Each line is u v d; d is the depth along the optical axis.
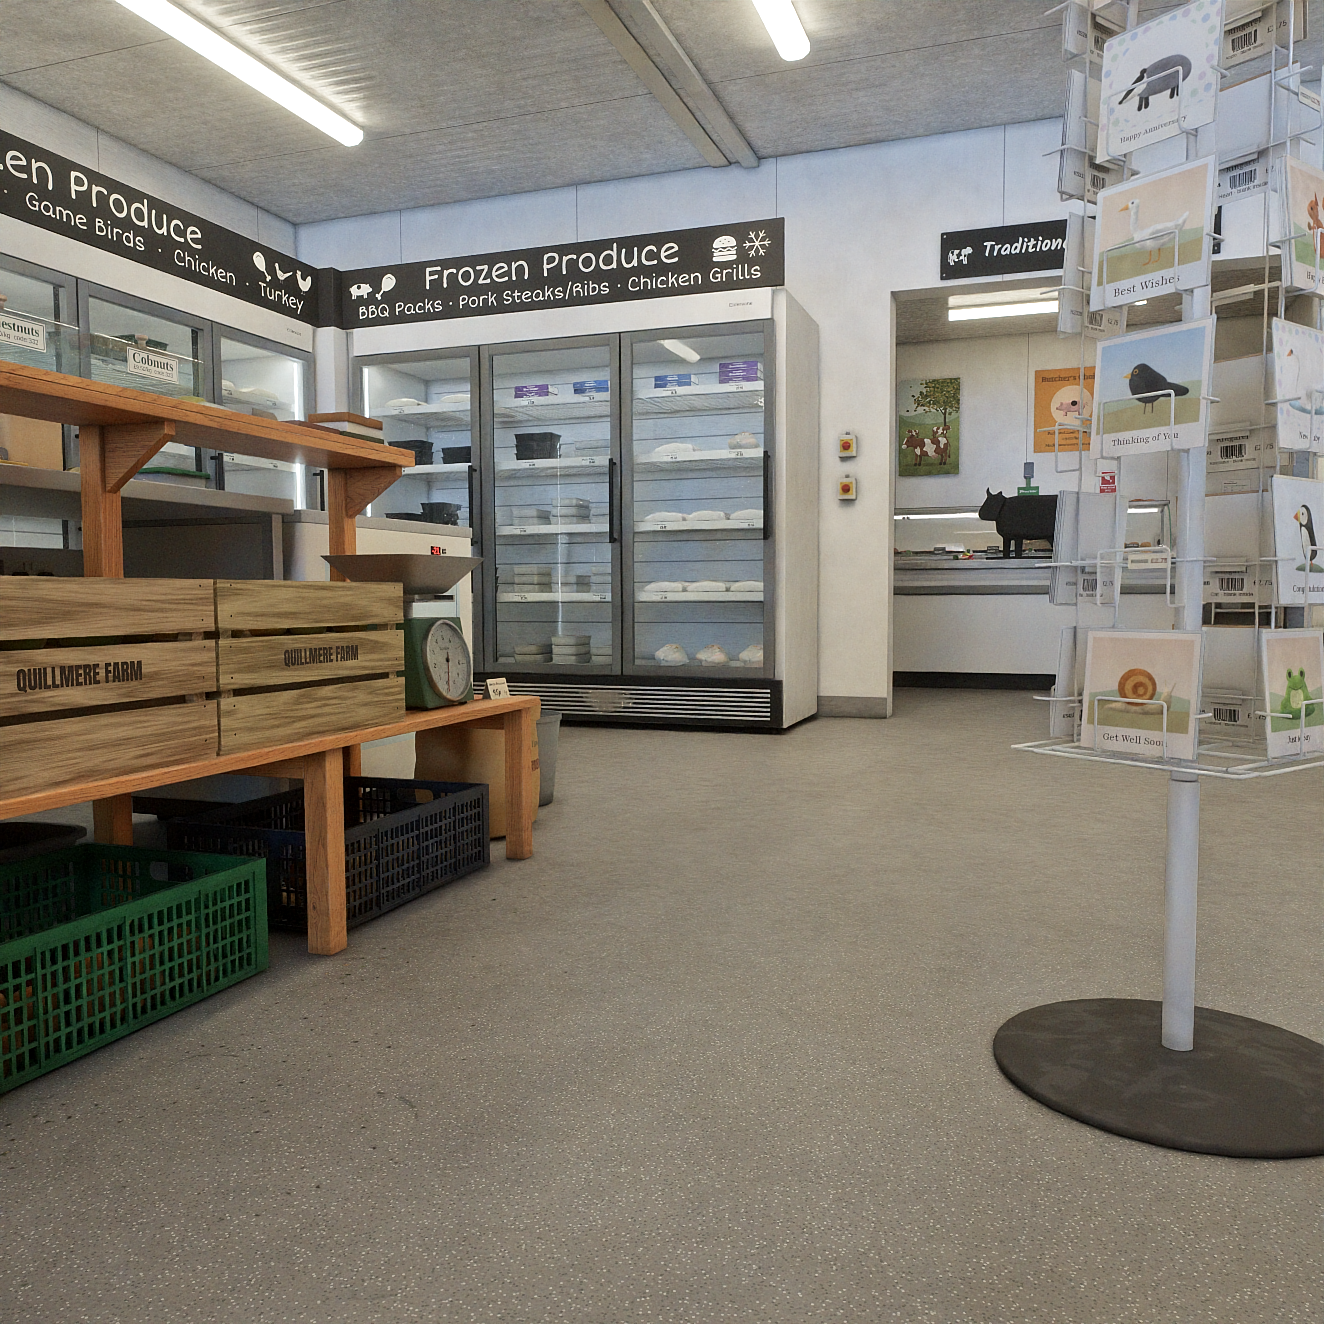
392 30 4.484
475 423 5.517
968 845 2.846
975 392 9.915
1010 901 2.326
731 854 2.759
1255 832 2.986
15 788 1.372
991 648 7.443
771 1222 1.139
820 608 5.865
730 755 4.466
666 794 3.596
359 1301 1.014
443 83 4.949
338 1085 1.463
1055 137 5.338
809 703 5.623
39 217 4.130
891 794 3.578
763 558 5.063
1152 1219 1.142
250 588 1.773
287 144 5.608
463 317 5.510
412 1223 1.140
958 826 3.080
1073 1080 1.429
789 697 5.200
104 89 4.993
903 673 7.740
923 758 4.361
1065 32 1.503
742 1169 1.245
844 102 5.157
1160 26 1.327
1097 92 1.497
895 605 7.641
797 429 5.261
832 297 5.744
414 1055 1.558
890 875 2.545
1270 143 1.467
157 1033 1.641
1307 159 4.991
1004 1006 1.733
